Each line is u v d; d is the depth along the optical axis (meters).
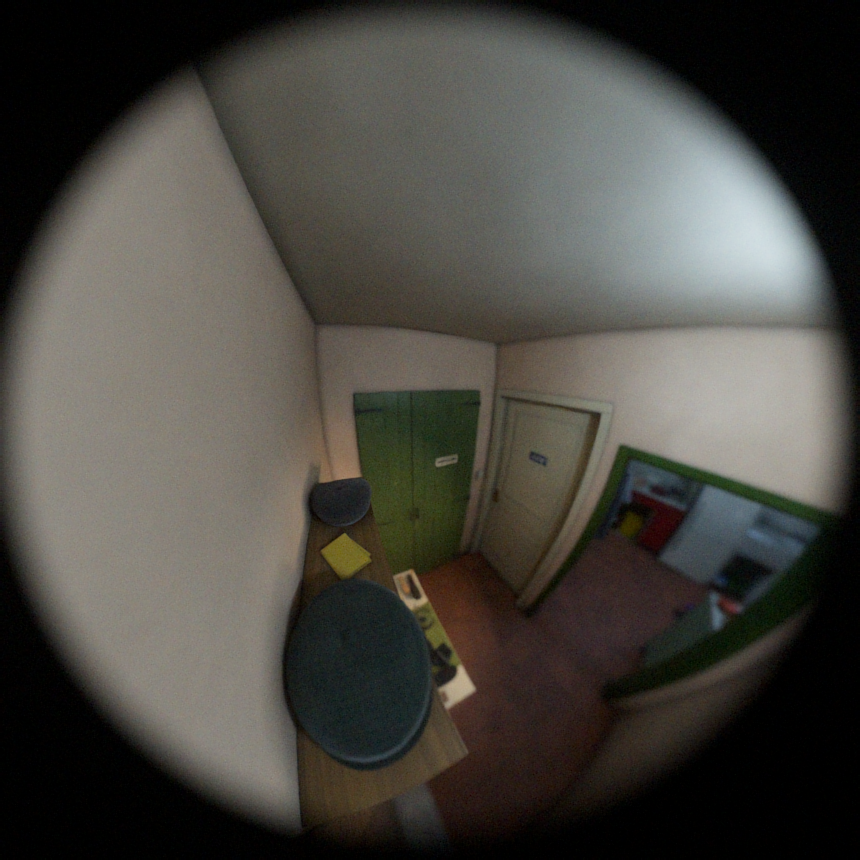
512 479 1.419
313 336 0.736
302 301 0.495
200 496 0.099
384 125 0.065
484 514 1.692
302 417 0.529
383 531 1.247
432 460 1.267
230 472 0.152
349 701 0.077
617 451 0.620
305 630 0.140
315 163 0.094
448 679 0.392
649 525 1.255
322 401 0.885
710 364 0.238
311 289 0.433
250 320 0.200
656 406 0.447
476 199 0.168
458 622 1.098
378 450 1.071
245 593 0.111
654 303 0.273
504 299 0.533
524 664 0.676
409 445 1.156
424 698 0.092
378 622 0.168
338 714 0.063
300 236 0.218
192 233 0.058
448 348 1.128
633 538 1.471
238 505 0.154
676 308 0.239
